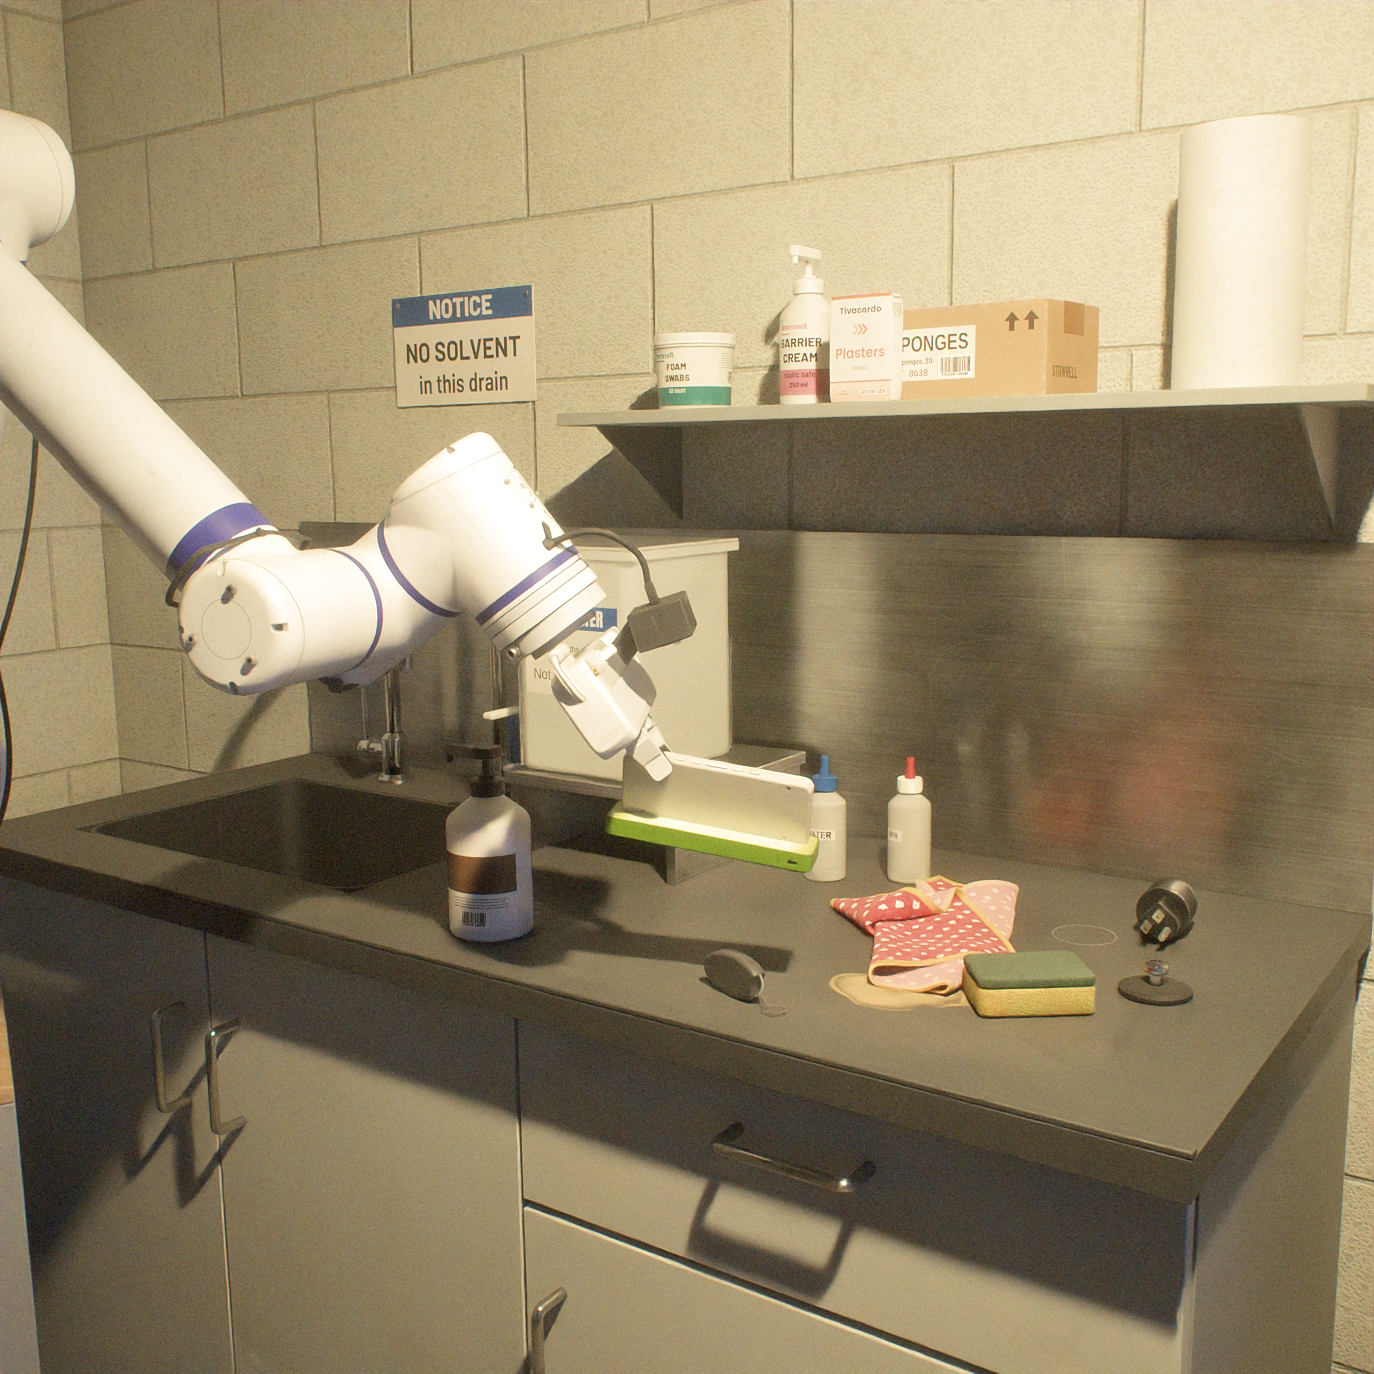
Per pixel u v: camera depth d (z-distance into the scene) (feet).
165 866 5.362
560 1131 4.256
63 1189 5.942
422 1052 4.557
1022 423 5.084
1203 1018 3.788
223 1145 5.248
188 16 7.283
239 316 7.378
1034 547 5.075
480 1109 4.440
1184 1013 3.823
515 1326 4.486
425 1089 4.573
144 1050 5.457
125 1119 5.599
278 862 6.764
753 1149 3.853
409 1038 4.583
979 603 5.223
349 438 7.041
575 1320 4.330
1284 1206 4.019
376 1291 4.857
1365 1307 4.829
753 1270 3.910
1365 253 4.391
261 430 7.403
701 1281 4.023
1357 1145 4.771
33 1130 6.015
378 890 5.024
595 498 6.222
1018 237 5.000
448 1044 4.482
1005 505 5.162
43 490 8.010
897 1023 3.783
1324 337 4.489
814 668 5.658
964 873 5.129
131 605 8.254
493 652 6.259
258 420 7.405
